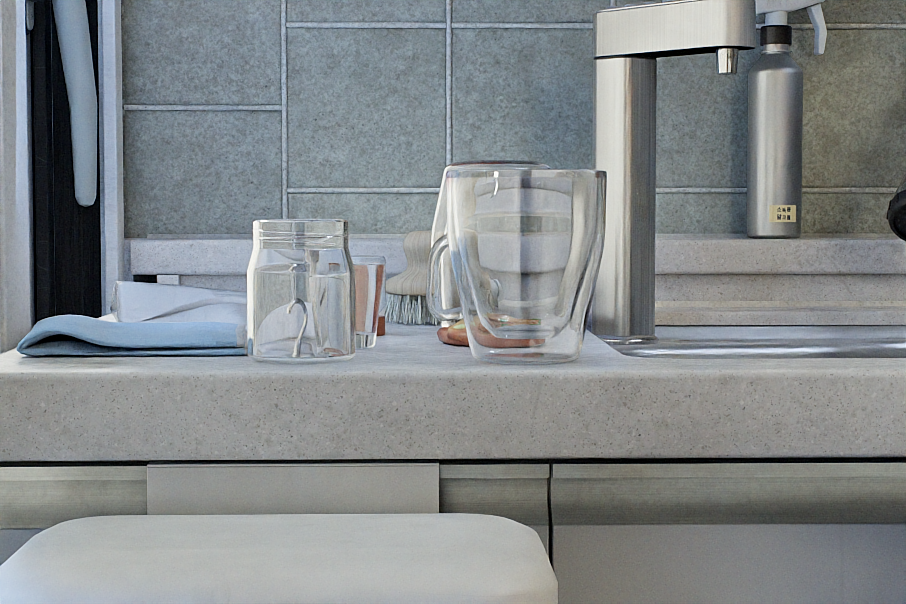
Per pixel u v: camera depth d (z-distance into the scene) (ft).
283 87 5.478
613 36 4.734
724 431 3.218
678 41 4.559
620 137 4.736
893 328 4.997
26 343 3.469
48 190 5.074
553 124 5.515
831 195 5.556
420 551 2.789
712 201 5.544
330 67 5.482
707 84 5.522
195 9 5.459
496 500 3.321
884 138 5.549
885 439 3.228
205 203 5.497
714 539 3.296
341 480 3.258
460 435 3.204
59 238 5.134
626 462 3.301
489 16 5.488
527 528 3.078
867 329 4.993
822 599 3.310
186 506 3.252
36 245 5.082
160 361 3.399
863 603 3.313
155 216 5.494
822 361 3.396
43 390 3.175
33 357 3.489
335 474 3.256
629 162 4.739
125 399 3.181
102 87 5.127
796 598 3.308
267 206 5.503
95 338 3.487
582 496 3.328
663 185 5.539
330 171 5.503
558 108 5.512
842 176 5.552
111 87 5.056
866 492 3.346
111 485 3.306
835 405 3.221
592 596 3.296
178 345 3.506
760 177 5.306
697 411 3.214
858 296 5.262
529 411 3.205
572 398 3.206
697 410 3.214
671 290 5.244
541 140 5.517
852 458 3.353
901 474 3.300
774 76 5.268
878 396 3.223
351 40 5.479
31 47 5.097
